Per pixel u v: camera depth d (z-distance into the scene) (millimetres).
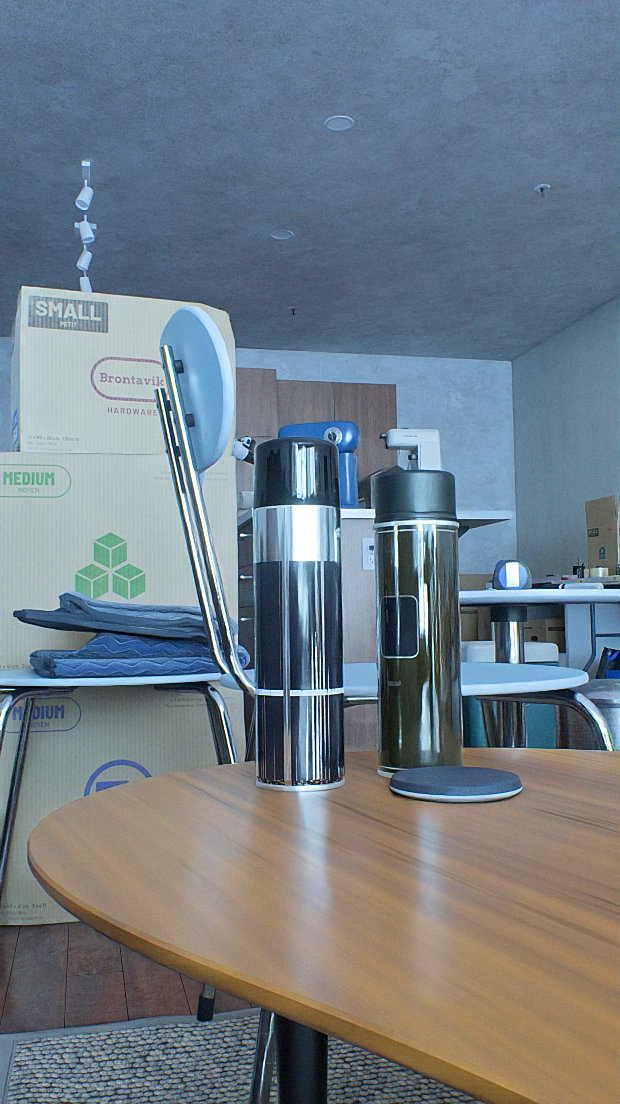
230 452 1948
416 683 718
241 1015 1267
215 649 1164
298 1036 661
